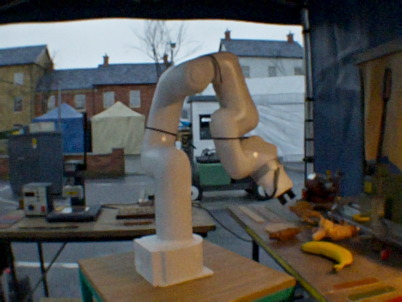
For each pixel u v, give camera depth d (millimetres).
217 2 2150
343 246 886
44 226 1498
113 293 671
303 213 1155
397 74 1233
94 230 1453
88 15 2055
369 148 1438
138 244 771
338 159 1933
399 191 967
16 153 6761
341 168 1887
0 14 1949
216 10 2156
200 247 770
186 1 2121
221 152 835
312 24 2129
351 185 1793
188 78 757
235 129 806
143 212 1709
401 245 782
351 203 1181
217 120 809
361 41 1618
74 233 1436
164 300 644
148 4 2089
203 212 1776
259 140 856
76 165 1667
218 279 741
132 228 1489
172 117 879
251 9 2187
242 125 816
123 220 1632
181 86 774
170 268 718
